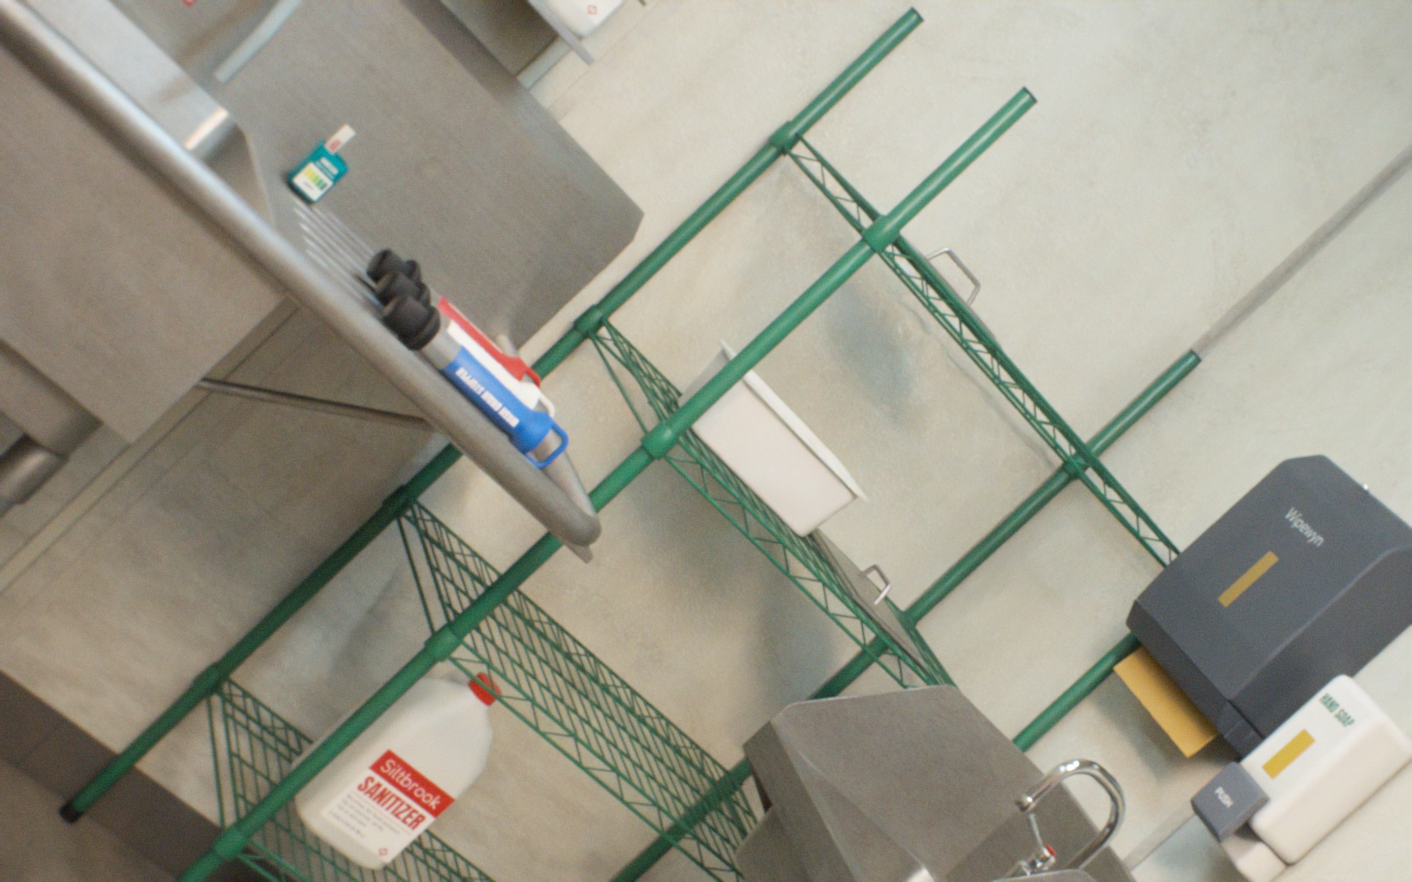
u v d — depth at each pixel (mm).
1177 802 2880
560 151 2969
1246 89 3296
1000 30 3138
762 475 2962
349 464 3112
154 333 2292
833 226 3186
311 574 3115
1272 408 3263
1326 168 3395
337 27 2798
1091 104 3229
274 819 2904
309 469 3097
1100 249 3334
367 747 2953
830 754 2886
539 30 2940
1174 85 3257
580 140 3019
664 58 3007
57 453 2367
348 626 3216
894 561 3453
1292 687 2793
